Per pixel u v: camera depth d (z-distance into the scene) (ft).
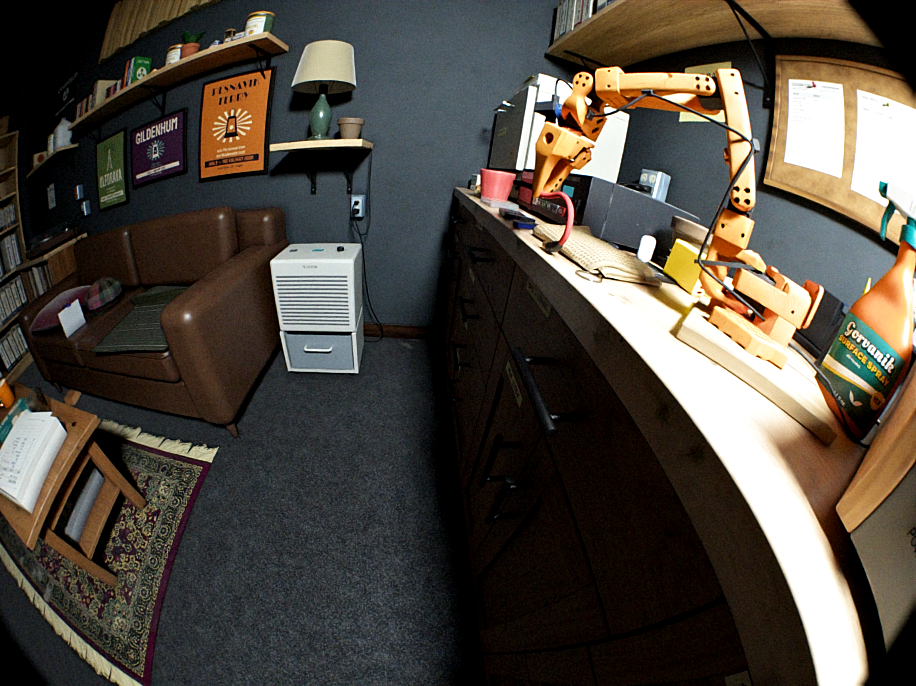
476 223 2.846
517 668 0.975
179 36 1.637
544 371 1.246
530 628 0.982
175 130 2.764
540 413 0.934
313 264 3.489
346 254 3.709
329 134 3.540
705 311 0.779
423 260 4.893
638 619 0.462
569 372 1.036
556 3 2.359
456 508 3.033
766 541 0.210
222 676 0.988
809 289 0.470
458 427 3.376
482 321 2.426
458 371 3.635
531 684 0.800
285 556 2.229
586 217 1.508
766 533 0.216
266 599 1.807
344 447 3.499
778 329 0.544
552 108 0.981
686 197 2.184
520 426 1.472
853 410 0.365
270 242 3.774
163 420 3.084
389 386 4.551
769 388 0.474
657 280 1.071
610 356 0.683
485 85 3.315
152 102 2.268
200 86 2.480
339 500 2.895
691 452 0.405
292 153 3.608
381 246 4.683
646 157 2.649
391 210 4.362
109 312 2.689
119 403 2.998
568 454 0.986
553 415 0.924
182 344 2.190
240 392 3.103
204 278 2.620
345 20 2.426
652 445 0.508
